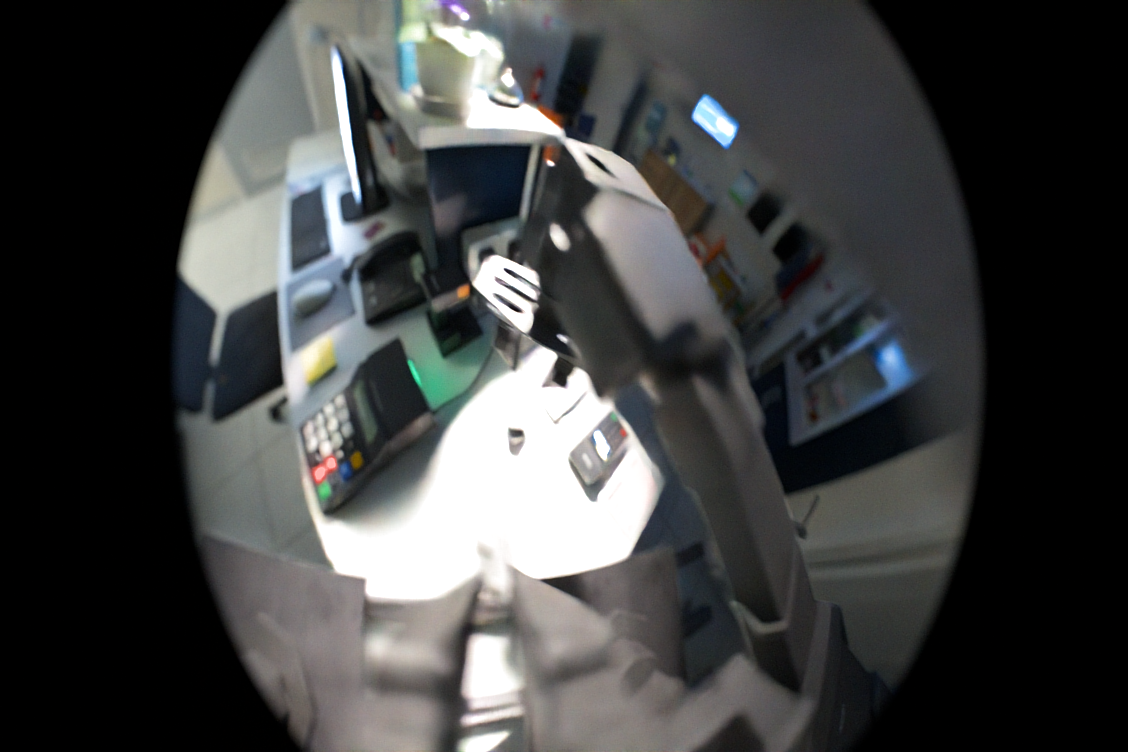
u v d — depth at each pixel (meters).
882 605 0.380
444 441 0.400
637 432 1.504
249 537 0.391
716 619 1.086
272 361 0.430
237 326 0.375
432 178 0.292
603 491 0.488
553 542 0.401
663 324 0.060
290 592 0.154
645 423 1.565
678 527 1.302
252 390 0.367
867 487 0.565
